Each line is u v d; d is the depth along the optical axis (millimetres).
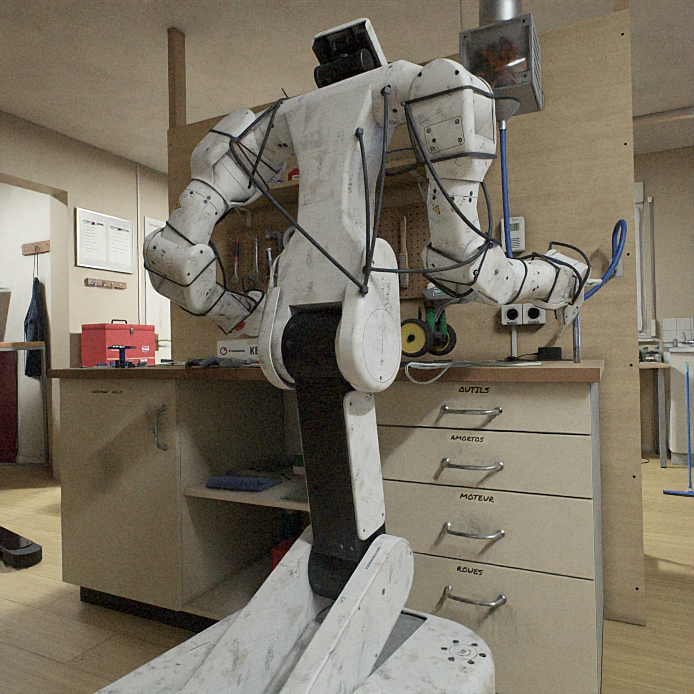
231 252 2438
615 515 1772
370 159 987
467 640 978
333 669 802
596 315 1798
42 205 4441
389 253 948
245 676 866
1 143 3512
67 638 1736
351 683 841
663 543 2459
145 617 1854
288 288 982
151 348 4189
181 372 1665
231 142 937
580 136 1821
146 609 1852
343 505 953
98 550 1871
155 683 869
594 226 1802
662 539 2510
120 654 1638
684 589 1995
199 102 3443
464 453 1309
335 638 814
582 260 1818
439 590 1336
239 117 1077
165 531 1734
